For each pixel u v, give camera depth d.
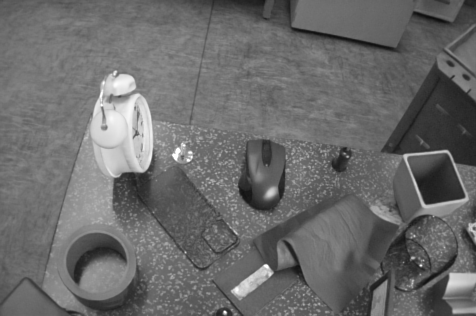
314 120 1.850
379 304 0.532
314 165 0.688
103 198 0.610
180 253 0.581
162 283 0.554
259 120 1.811
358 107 1.928
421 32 2.343
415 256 0.592
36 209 1.462
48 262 0.544
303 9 2.029
